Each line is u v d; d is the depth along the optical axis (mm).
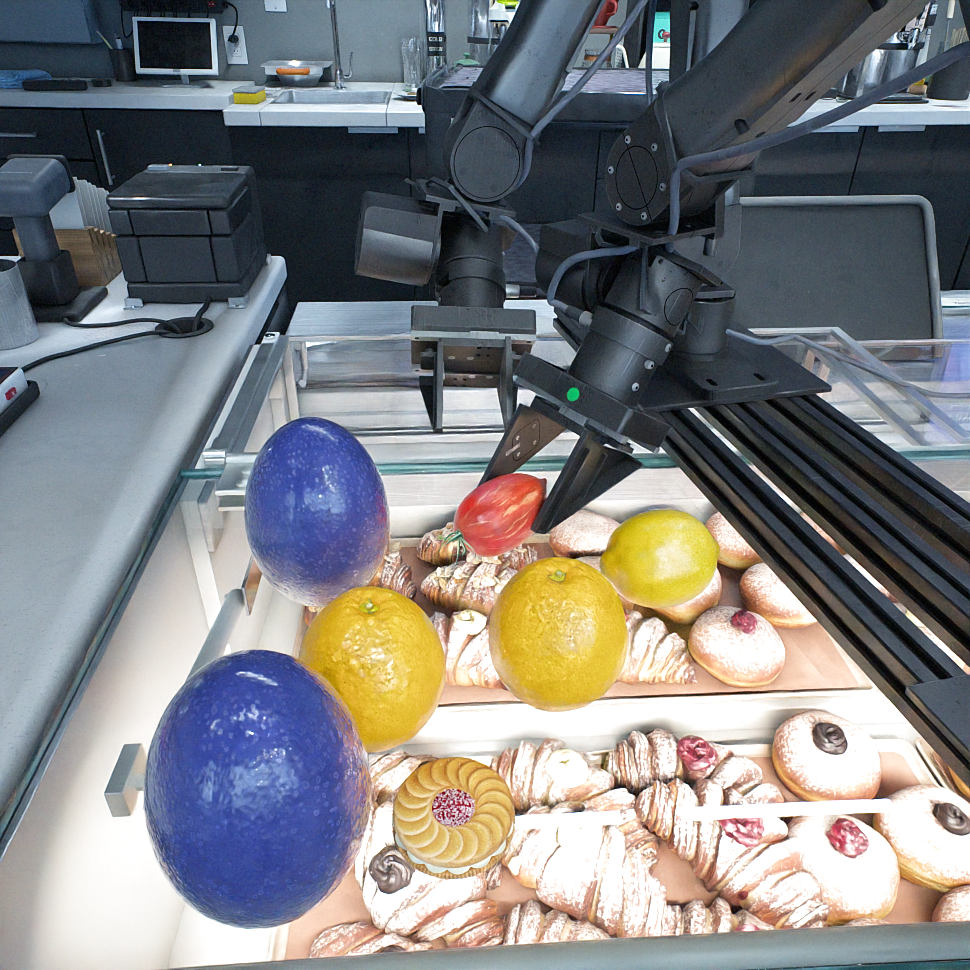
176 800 282
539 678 398
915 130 2346
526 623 396
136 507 631
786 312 1065
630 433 528
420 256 644
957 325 1196
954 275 2614
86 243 1042
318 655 375
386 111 2223
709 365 736
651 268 529
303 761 289
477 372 661
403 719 380
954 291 1297
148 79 2803
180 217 969
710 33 602
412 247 640
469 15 2557
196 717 284
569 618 391
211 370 857
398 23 2772
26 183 904
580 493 567
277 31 2762
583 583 402
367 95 2621
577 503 563
